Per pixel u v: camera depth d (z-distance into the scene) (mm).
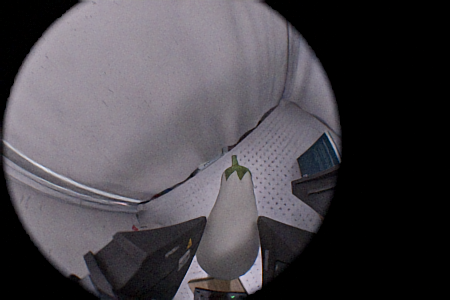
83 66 82
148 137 217
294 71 146
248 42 117
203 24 88
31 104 60
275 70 191
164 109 201
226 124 298
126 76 129
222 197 100
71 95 98
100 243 193
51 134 115
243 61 151
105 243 208
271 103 323
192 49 126
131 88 145
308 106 173
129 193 362
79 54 67
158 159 277
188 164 375
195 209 335
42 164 124
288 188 174
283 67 174
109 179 264
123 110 157
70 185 225
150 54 112
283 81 224
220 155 760
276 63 169
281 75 203
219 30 93
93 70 94
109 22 56
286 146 237
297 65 123
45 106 82
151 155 256
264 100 277
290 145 225
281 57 144
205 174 398
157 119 206
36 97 62
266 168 261
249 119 324
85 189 268
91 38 63
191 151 338
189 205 357
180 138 275
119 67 115
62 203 181
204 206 325
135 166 274
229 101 224
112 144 193
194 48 125
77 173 196
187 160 355
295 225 93
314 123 156
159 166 298
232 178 111
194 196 369
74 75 82
